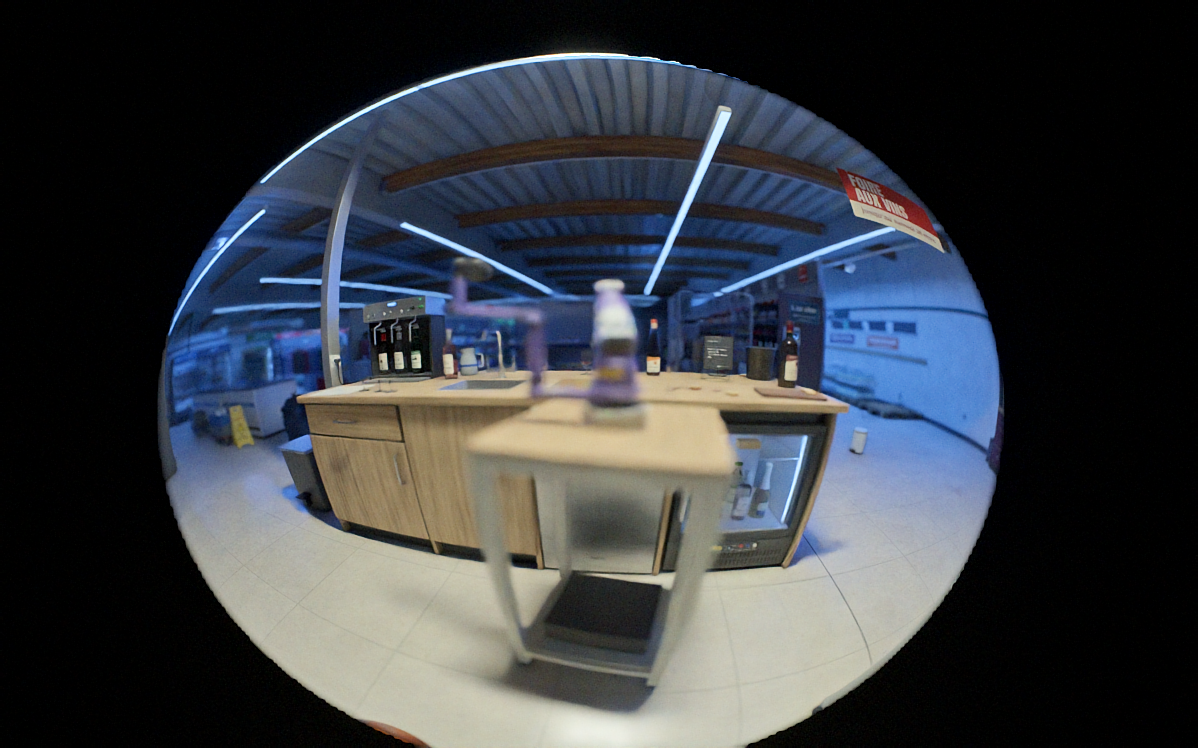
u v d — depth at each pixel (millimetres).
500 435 696
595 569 1440
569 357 5384
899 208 962
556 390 756
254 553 1149
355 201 2527
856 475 2264
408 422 1311
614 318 727
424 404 1263
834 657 652
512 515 1374
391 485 1426
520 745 457
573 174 3670
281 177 1196
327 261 1429
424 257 7166
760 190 3394
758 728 394
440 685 714
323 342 1577
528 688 761
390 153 2200
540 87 1385
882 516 1577
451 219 4766
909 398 4336
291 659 513
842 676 501
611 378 712
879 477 2152
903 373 4492
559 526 1167
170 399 3184
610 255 8638
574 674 840
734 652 868
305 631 760
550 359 5431
